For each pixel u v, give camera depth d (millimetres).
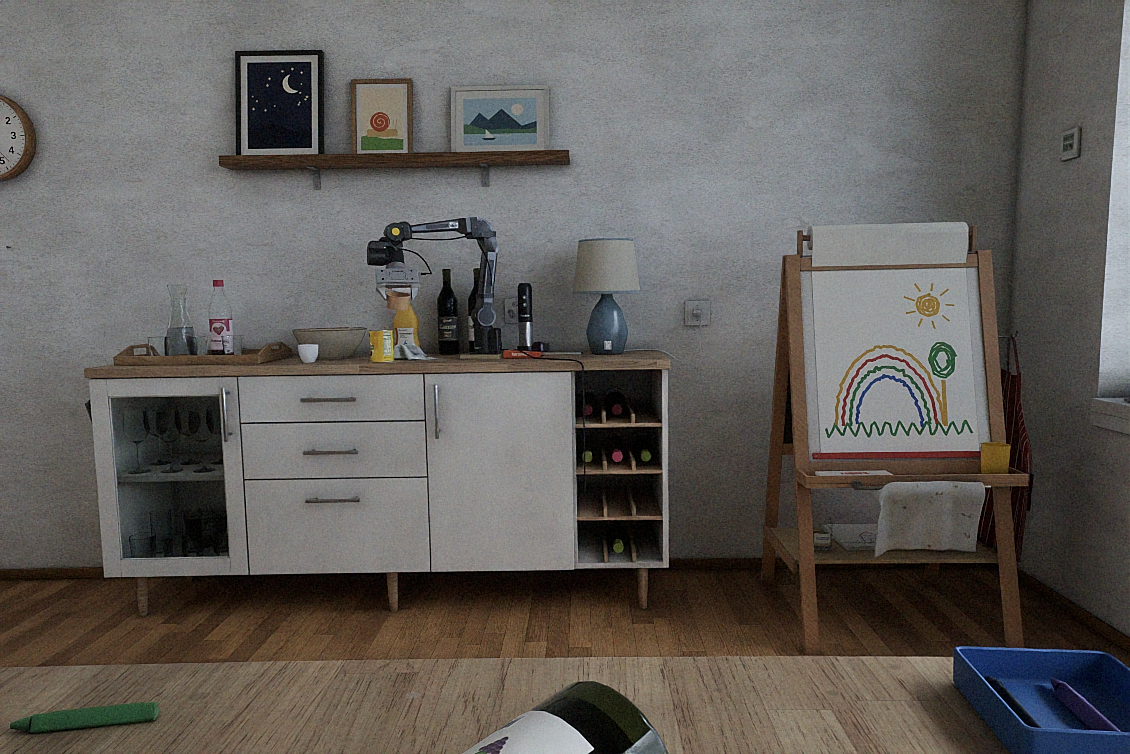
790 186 2928
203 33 2908
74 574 3126
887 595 2797
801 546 2384
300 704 566
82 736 534
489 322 2692
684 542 3081
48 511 3113
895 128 2899
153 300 3017
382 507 2625
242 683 599
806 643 2351
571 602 2773
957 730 520
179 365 2648
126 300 3019
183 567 2660
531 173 2940
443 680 596
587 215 2952
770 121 2904
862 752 496
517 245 2969
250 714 555
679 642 2444
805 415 2430
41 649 2504
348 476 2616
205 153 2954
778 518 3063
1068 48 2612
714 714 542
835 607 2697
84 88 2938
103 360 3045
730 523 3069
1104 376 2471
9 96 2946
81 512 3111
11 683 611
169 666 630
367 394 2585
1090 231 2503
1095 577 2507
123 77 2931
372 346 2633
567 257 2970
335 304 3006
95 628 2650
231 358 2656
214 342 2843
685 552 3085
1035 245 2798
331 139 2940
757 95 2895
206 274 3002
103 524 2648
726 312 2982
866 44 2870
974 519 2253
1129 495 2347
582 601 2780
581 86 2903
